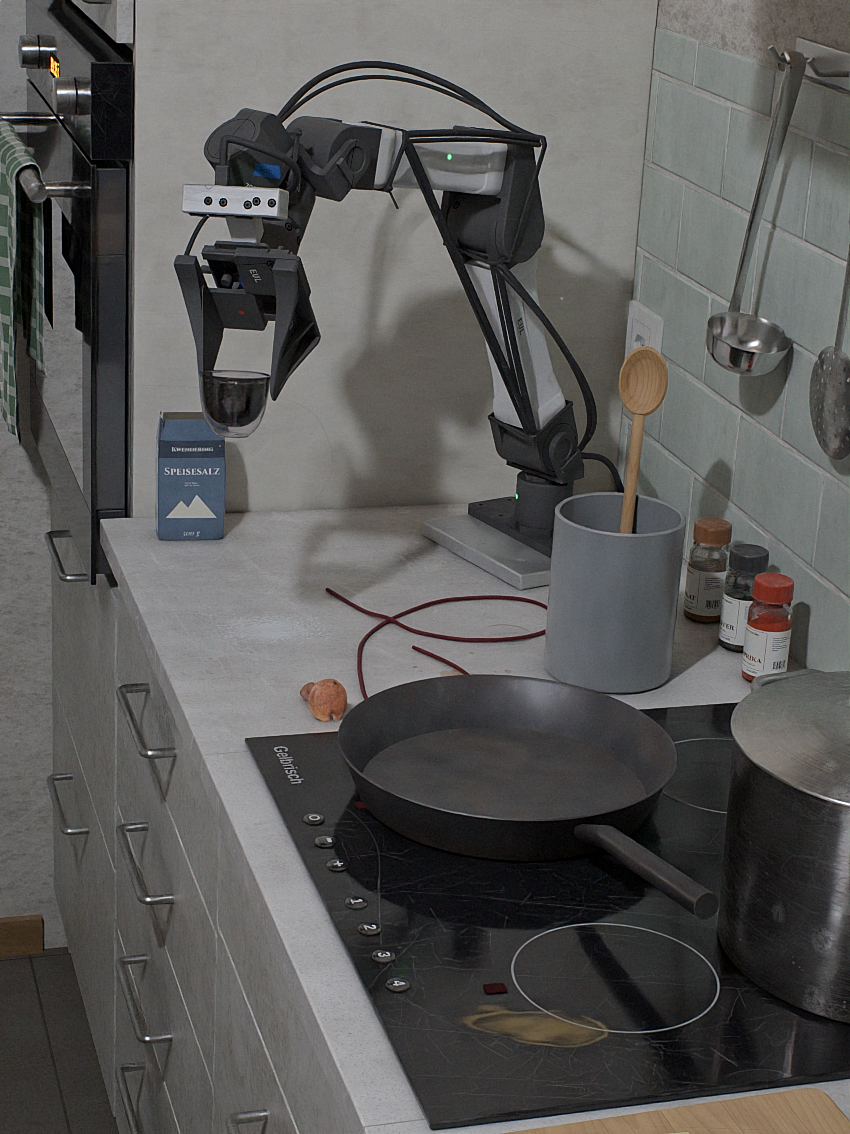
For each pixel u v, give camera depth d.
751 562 2.168
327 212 2.428
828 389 2.017
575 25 2.430
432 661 2.143
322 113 2.387
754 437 2.257
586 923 1.669
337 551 2.416
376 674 2.106
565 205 2.501
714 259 2.331
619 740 1.930
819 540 2.127
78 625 2.854
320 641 2.175
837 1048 1.525
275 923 1.660
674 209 2.427
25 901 3.297
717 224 2.319
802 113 2.116
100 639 2.656
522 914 1.677
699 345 2.380
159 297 2.410
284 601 2.270
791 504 2.182
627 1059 1.499
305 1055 1.674
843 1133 1.405
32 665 3.165
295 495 2.537
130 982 2.572
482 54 2.413
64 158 2.542
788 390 2.175
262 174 1.968
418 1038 1.510
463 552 2.412
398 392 2.526
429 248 2.475
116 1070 2.470
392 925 1.651
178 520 2.414
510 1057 1.494
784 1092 1.444
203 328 1.971
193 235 2.005
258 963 1.832
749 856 1.577
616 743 1.932
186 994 2.192
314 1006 1.553
